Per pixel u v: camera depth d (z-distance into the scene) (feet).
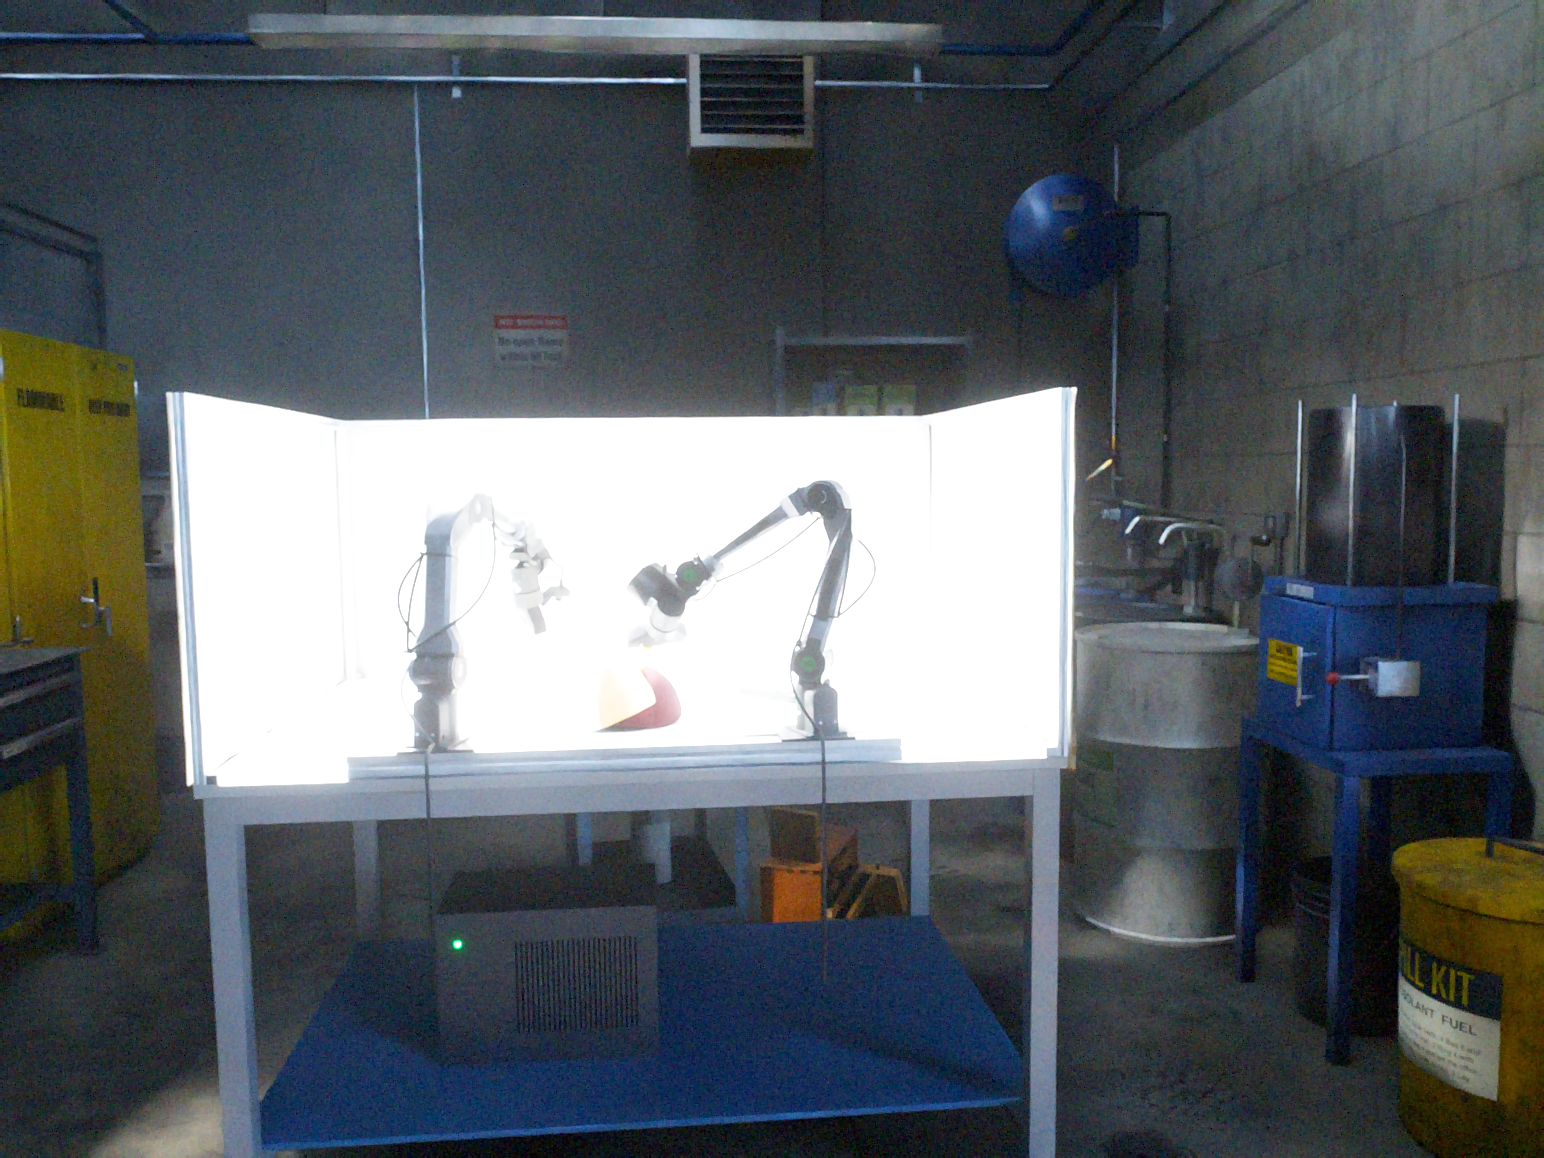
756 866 14.426
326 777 6.776
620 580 10.276
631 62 18.564
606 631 10.301
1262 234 13.534
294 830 16.092
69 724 11.384
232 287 18.395
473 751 6.756
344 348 18.603
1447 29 10.230
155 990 11.059
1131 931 12.005
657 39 14.320
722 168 18.809
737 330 19.045
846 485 10.393
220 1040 6.782
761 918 11.522
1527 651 9.430
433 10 18.271
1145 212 15.690
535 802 6.841
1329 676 9.273
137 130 18.090
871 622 10.532
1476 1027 7.795
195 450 6.797
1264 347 13.546
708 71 17.169
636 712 7.836
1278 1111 8.758
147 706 14.952
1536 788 9.354
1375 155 11.329
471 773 6.798
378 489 10.013
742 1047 8.170
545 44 14.436
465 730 7.999
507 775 6.784
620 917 7.967
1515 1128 7.721
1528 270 9.331
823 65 18.827
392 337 18.645
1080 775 12.515
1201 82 14.987
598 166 18.661
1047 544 7.466
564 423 10.049
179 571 6.560
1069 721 7.111
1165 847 11.759
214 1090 9.230
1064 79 19.099
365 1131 7.154
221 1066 6.796
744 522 10.326
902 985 9.132
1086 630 13.009
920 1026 8.450
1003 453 8.314
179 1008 10.677
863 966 9.494
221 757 7.135
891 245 19.116
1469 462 10.082
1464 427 10.136
